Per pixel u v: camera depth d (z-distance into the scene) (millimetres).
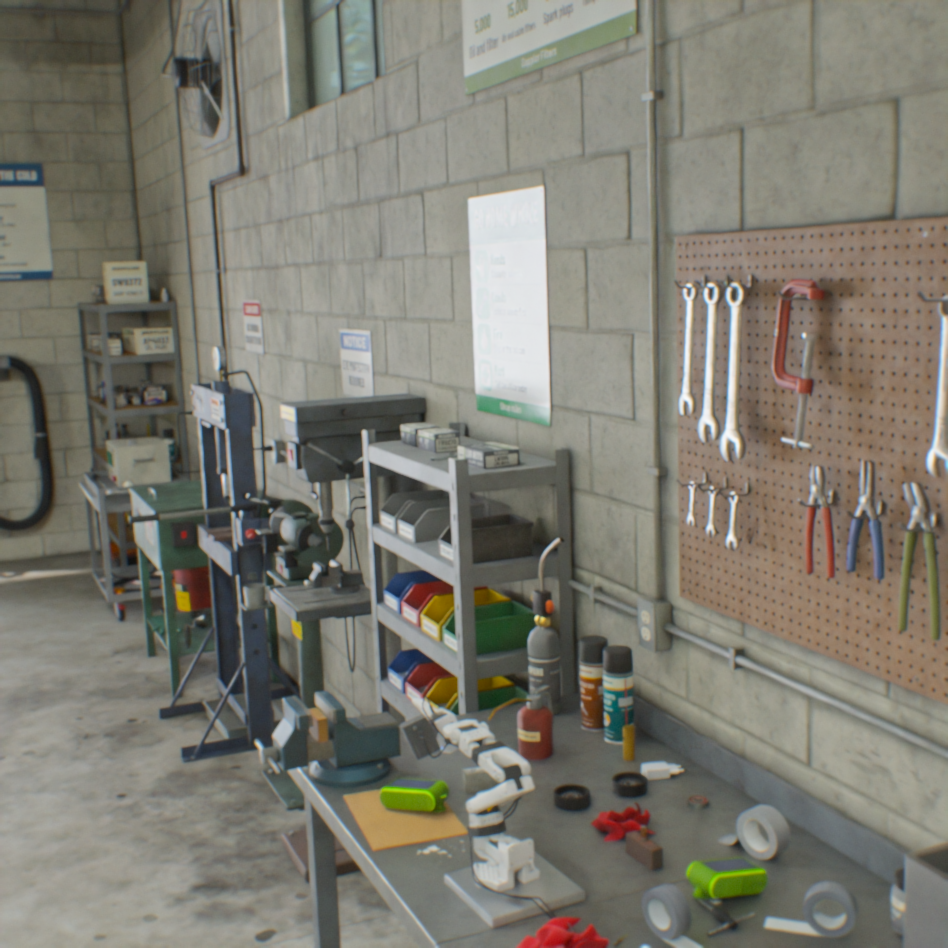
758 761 2452
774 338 2230
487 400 3472
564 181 2939
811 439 2164
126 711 5559
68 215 8527
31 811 4535
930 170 1879
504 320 3315
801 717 2311
